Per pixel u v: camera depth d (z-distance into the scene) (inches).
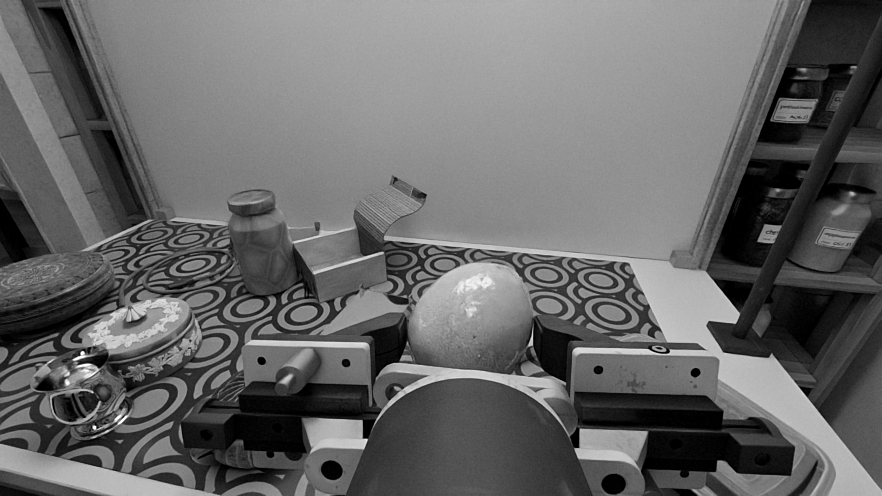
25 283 22.69
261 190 25.27
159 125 33.76
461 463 2.52
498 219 31.59
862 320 30.89
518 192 30.16
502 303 6.85
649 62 24.40
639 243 30.17
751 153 24.64
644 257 30.64
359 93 28.97
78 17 29.34
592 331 6.47
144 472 15.25
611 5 23.40
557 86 26.09
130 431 16.88
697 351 4.60
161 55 30.65
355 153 31.34
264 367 4.95
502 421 3.01
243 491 14.59
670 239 29.53
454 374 3.72
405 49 26.88
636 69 24.71
